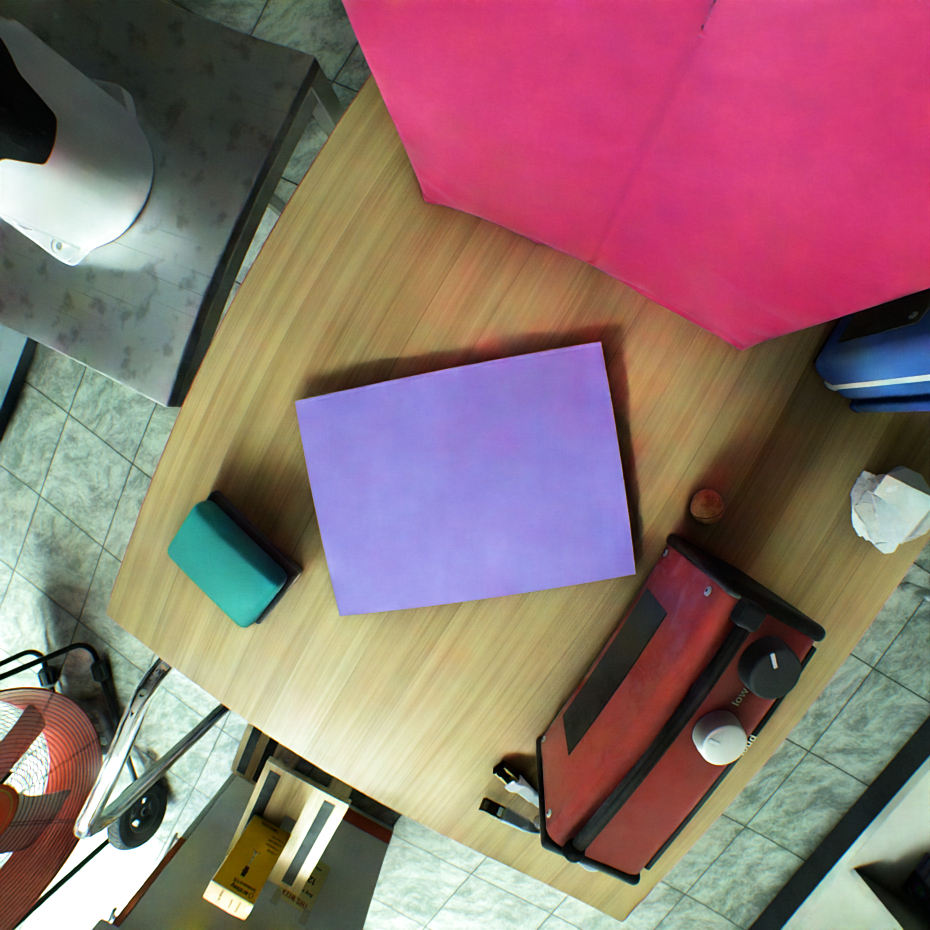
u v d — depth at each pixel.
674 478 0.343
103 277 0.422
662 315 0.333
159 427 1.355
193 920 0.913
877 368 0.253
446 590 0.356
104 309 0.425
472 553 0.351
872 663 1.223
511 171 0.233
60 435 1.397
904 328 0.233
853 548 0.334
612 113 0.157
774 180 0.148
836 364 0.288
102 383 1.362
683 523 0.346
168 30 0.392
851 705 1.241
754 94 0.120
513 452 0.342
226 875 0.805
